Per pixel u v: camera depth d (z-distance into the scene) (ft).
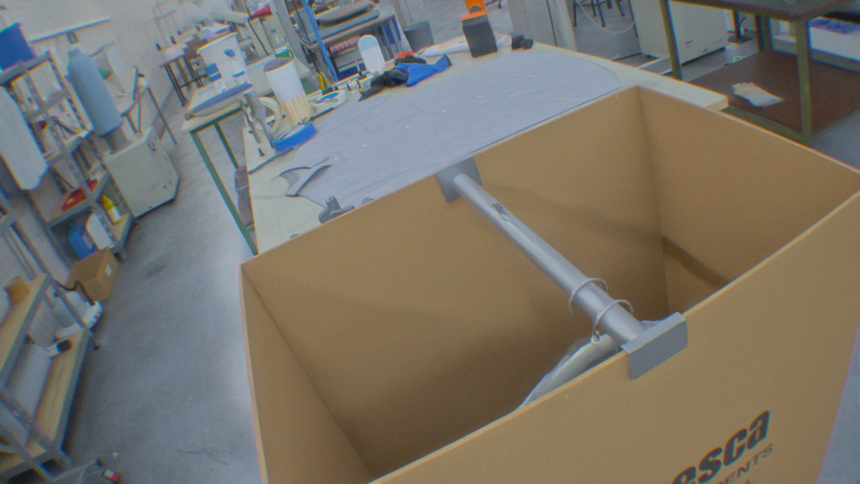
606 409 1.543
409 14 23.915
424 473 1.406
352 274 2.840
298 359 2.936
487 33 5.334
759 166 2.281
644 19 12.047
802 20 5.439
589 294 1.800
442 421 3.451
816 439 2.319
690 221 3.034
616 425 1.593
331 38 13.112
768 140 2.150
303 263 2.729
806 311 1.756
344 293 2.868
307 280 2.772
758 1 5.998
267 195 4.198
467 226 2.944
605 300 1.750
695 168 2.773
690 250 3.160
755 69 8.216
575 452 1.579
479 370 3.374
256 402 1.776
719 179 2.615
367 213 2.734
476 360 3.334
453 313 3.139
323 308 2.863
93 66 13.311
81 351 8.718
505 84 4.550
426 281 2.998
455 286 3.070
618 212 3.239
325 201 3.443
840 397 2.231
